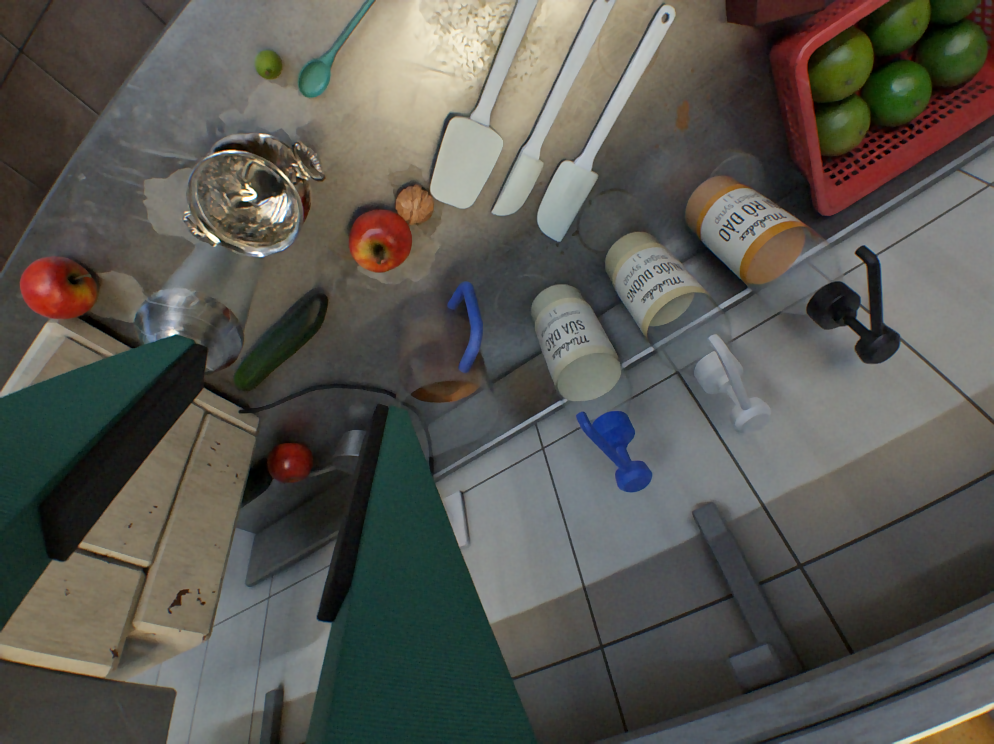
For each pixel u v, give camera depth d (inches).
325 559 29.14
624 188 20.51
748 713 7.20
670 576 16.63
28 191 42.26
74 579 14.10
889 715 6.09
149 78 14.21
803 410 16.94
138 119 14.98
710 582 15.72
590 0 15.14
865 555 13.40
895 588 12.48
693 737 7.46
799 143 20.17
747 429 15.22
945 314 15.47
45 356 18.62
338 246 19.98
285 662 26.10
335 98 15.94
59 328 18.07
